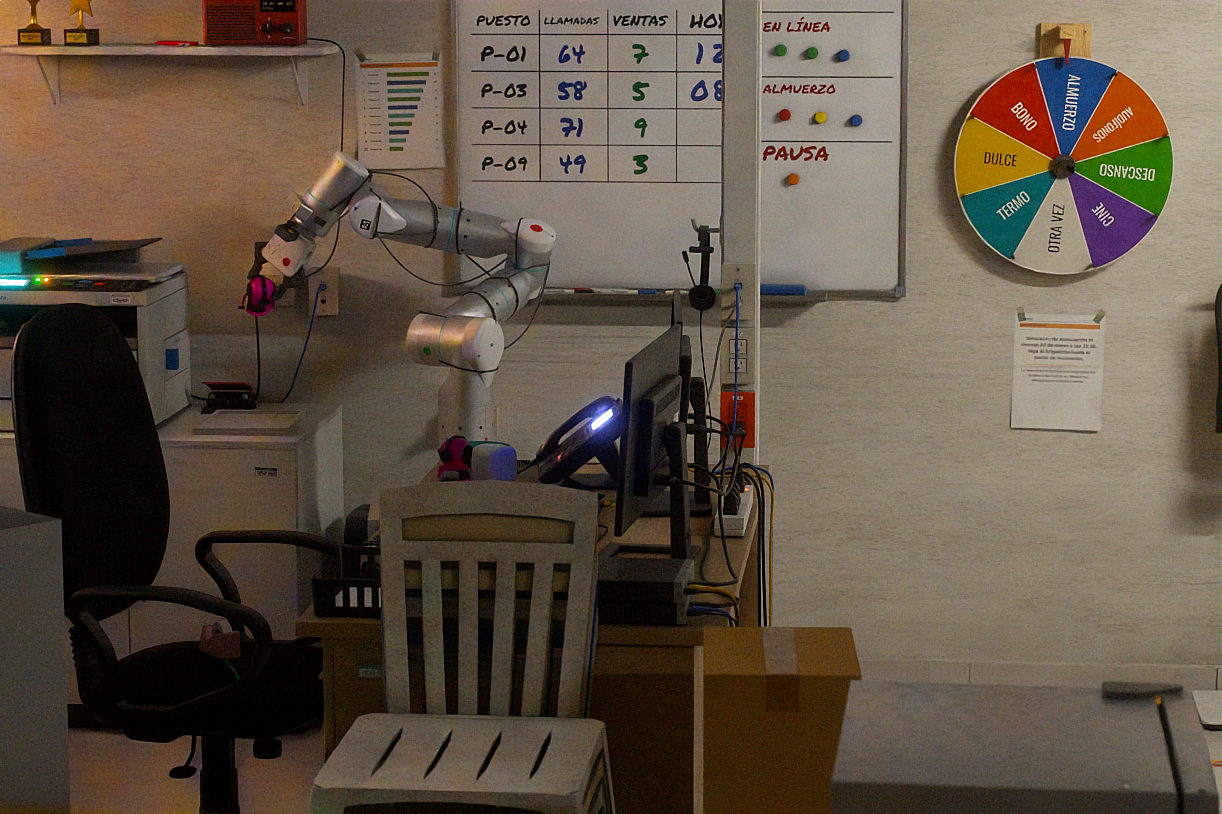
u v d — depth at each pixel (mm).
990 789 3438
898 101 7005
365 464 7290
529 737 4529
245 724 5255
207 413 7092
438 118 7133
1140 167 6941
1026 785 3441
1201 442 7075
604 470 6114
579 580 4637
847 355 7127
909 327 7101
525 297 6846
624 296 7069
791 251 7088
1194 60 6933
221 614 5173
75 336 5492
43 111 7229
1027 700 3824
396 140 7152
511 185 7130
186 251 7249
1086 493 7122
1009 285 7061
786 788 4289
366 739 4507
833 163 7044
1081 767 3516
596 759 4554
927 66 6997
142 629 6800
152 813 6232
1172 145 6925
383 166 7157
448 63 7110
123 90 7200
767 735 4278
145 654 5606
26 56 7211
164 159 7218
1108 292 7040
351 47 7127
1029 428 7111
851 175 7044
